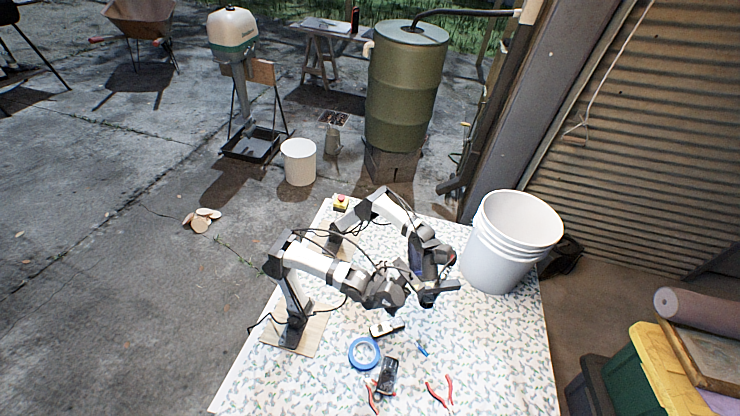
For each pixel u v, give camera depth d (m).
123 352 1.844
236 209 2.699
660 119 1.884
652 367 1.315
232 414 1.008
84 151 3.047
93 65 4.268
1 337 1.864
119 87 3.945
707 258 2.398
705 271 2.676
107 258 2.262
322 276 0.894
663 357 1.354
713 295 2.514
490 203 1.364
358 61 5.313
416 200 2.987
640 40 1.671
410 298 1.351
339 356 1.157
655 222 2.308
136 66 4.384
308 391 1.069
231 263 2.318
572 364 2.022
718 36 1.605
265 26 6.097
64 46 4.563
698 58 1.661
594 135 2.012
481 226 1.243
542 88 1.765
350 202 1.737
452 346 1.221
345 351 1.171
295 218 2.687
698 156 1.961
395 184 3.127
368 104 2.657
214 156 3.179
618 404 1.512
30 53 4.301
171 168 2.996
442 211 2.912
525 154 2.039
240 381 1.073
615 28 1.595
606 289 2.457
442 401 1.071
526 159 2.059
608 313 2.309
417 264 1.385
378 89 2.471
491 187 2.264
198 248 2.385
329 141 3.282
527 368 1.189
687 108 1.823
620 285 2.496
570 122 1.994
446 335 1.249
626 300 2.403
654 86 1.779
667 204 2.213
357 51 5.636
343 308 1.291
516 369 1.183
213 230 2.518
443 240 1.601
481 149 2.506
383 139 2.714
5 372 1.748
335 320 1.252
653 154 2.014
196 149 3.231
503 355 1.215
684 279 2.561
